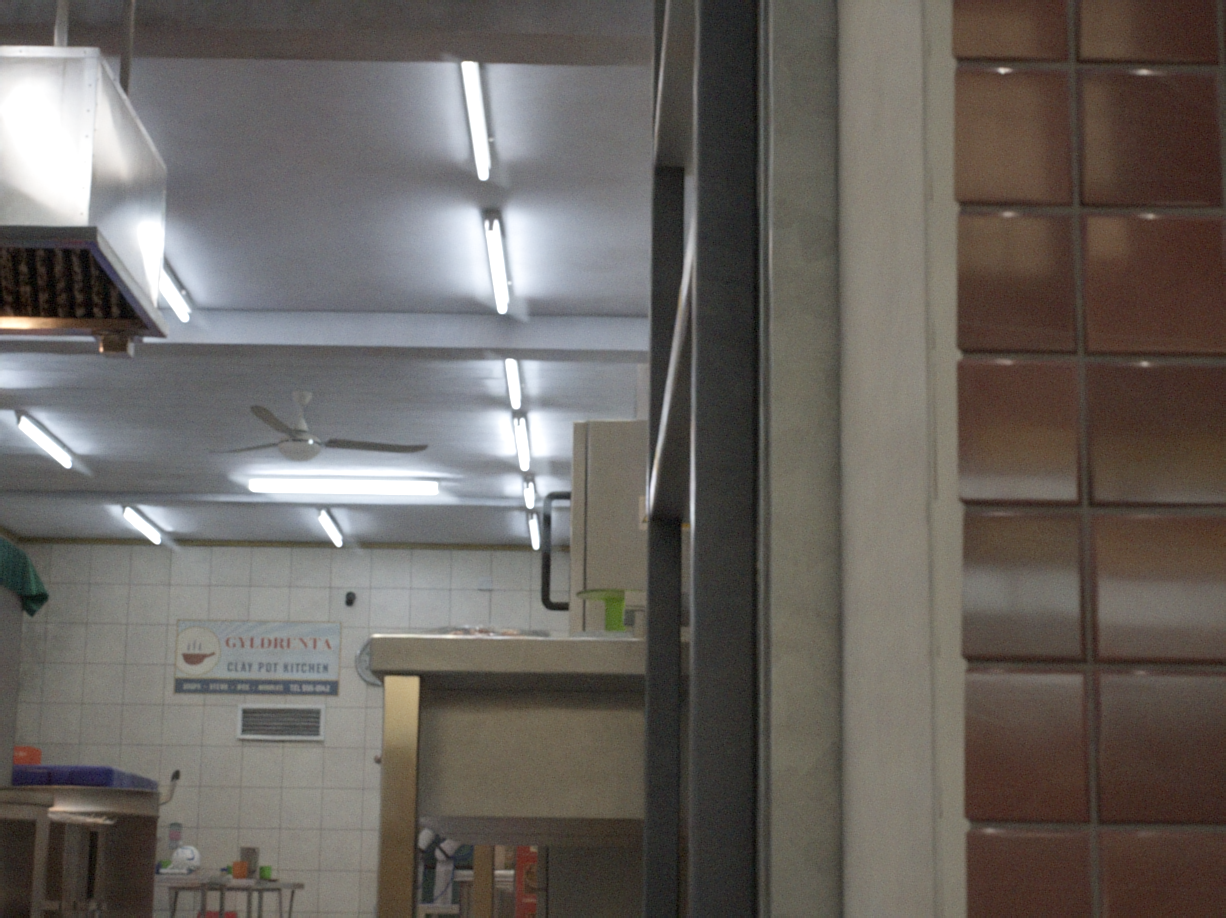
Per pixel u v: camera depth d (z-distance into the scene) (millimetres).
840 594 956
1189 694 696
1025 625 699
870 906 834
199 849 16461
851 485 917
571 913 3681
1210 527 706
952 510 706
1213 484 709
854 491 906
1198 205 727
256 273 9721
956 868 684
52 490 14946
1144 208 727
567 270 9611
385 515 15735
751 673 1025
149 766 16575
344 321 10331
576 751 2098
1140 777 690
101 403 12285
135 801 5409
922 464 720
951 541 704
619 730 2103
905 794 746
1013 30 738
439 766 2094
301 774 16579
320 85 7475
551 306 10192
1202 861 686
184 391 11969
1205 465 710
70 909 4833
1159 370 716
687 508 1873
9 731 5851
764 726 1002
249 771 16578
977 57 736
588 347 10323
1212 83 736
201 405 12301
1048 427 711
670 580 1911
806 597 956
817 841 936
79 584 16834
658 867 1864
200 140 8032
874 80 861
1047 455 710
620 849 3703
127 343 5444
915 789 724
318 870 16445
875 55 859
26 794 4836
